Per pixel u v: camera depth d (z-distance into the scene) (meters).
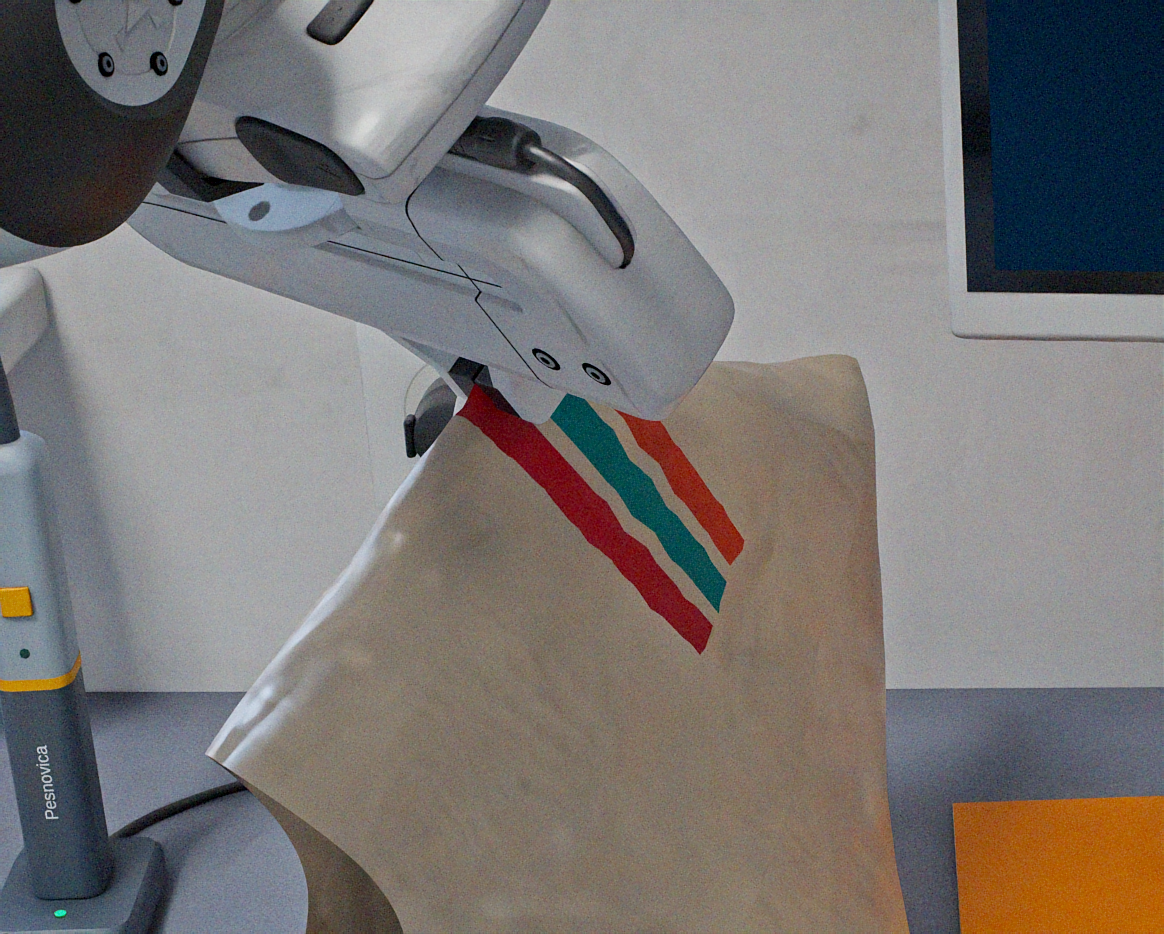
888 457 1.188
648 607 0.858
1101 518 1.183
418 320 0.775
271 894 1.111
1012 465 1.181
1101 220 0.853
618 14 1.133
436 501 0.823
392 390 1.201
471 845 0.822
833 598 0.937
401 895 0.818
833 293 1.164
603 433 0.855
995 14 0.836
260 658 1.271
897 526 1.199
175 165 0.694
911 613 1.214
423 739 0.817
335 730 0.812
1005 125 0.849
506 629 0.827
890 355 1.170
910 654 1.221
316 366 1.212
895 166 1.139
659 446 0.870
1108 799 1.110
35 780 1.063
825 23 1.121
